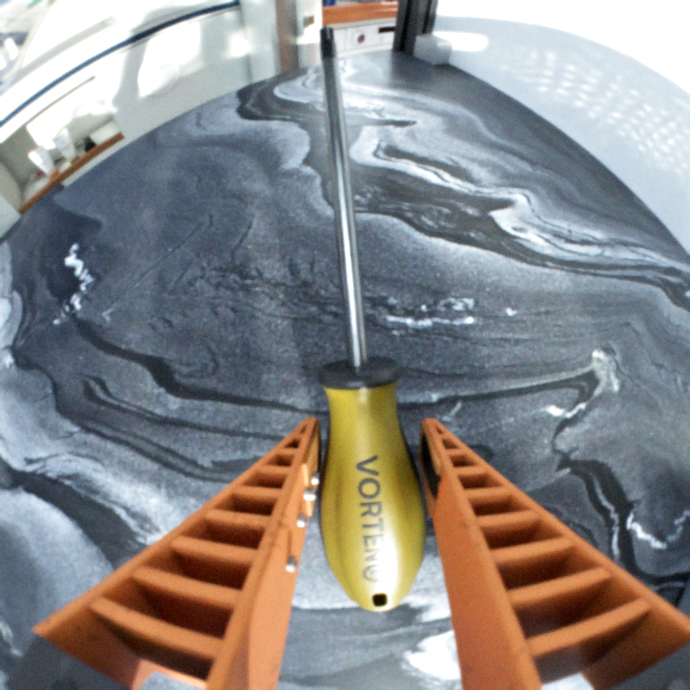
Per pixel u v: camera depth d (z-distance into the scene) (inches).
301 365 6.53
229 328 6.74
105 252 7.36
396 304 7.15
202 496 5.46
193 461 5.69
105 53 18.61
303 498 3.13
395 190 8.49
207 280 7.14
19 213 24.09
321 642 4.52
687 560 4.78
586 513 5.56
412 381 6.53
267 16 23.32
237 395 6.23
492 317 7.18
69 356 6.23
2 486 4.75
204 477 5.60
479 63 11.78
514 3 7.83
